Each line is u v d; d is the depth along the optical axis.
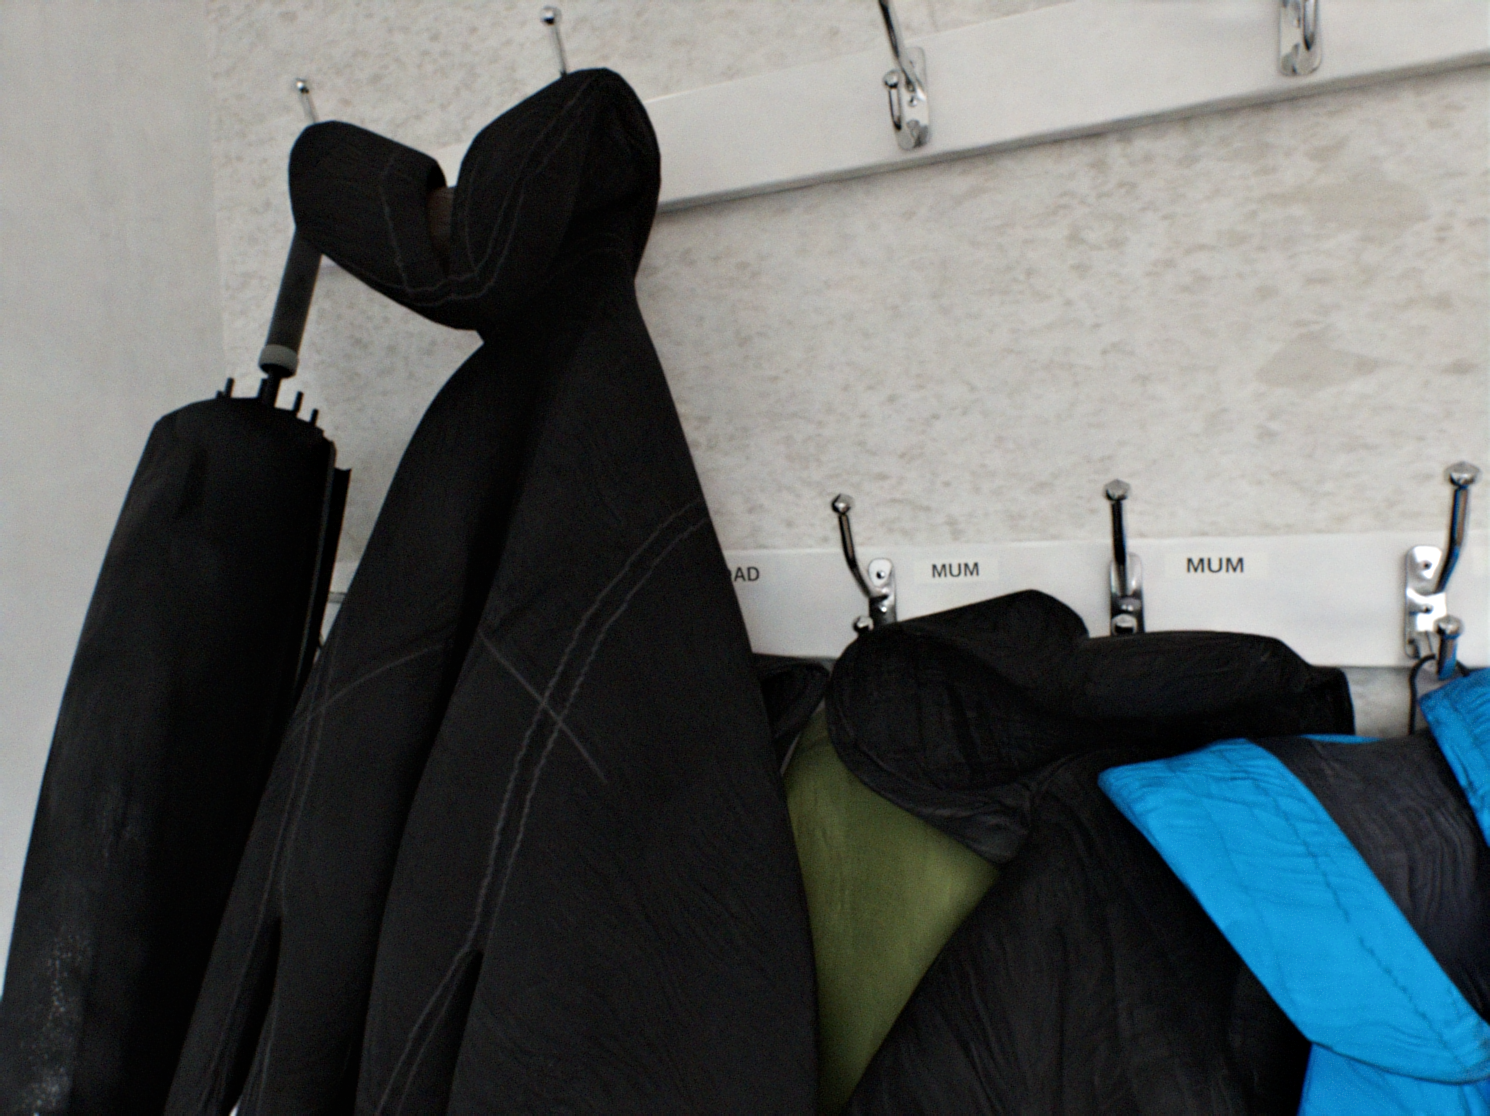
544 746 0.439
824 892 0.552
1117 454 0.574
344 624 0.549
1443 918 0.412
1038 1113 0.413
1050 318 0.585
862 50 0.603
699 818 0.475
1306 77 0.513
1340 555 0.518
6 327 0.690
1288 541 0.527
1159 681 0.428
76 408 0.733
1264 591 0.532
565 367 0.593
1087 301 0.577
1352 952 0.371
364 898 0.484
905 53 0.559
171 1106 0.475
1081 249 0.576
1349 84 0.514
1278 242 0.537
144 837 0.526
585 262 0.614
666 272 0.681
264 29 0.812
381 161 0.526
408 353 0.772
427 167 0.542
